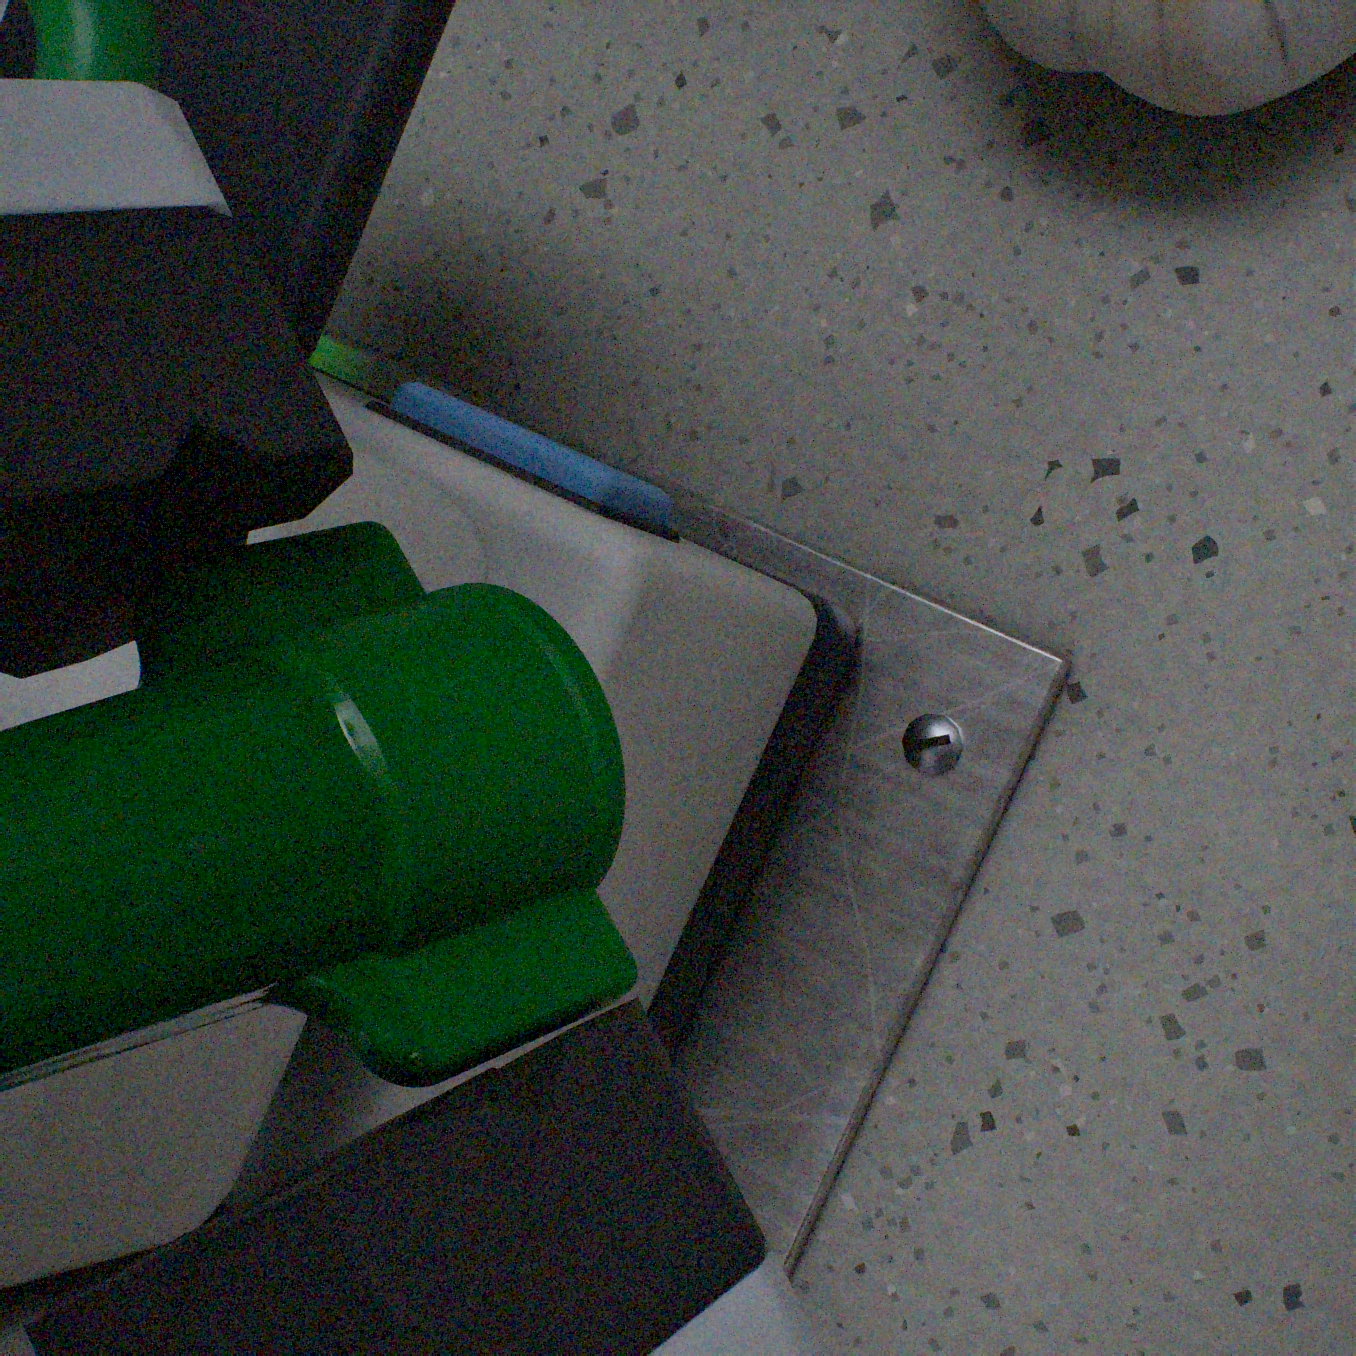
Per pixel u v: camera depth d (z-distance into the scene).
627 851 0.199
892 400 0.237
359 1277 0.057
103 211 0.067
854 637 0.229
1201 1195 0.216
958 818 0.226
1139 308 0.226
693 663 0.194
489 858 0.069
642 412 0.250
